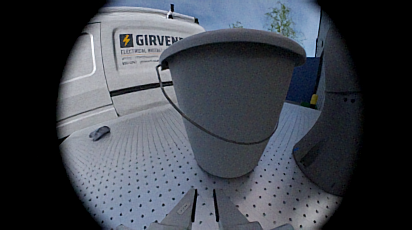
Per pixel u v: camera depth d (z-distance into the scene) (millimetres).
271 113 120
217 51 80
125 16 501
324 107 168
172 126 471
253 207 140
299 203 123
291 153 255
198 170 233
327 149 140
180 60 103
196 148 188
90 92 503
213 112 118
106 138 358
